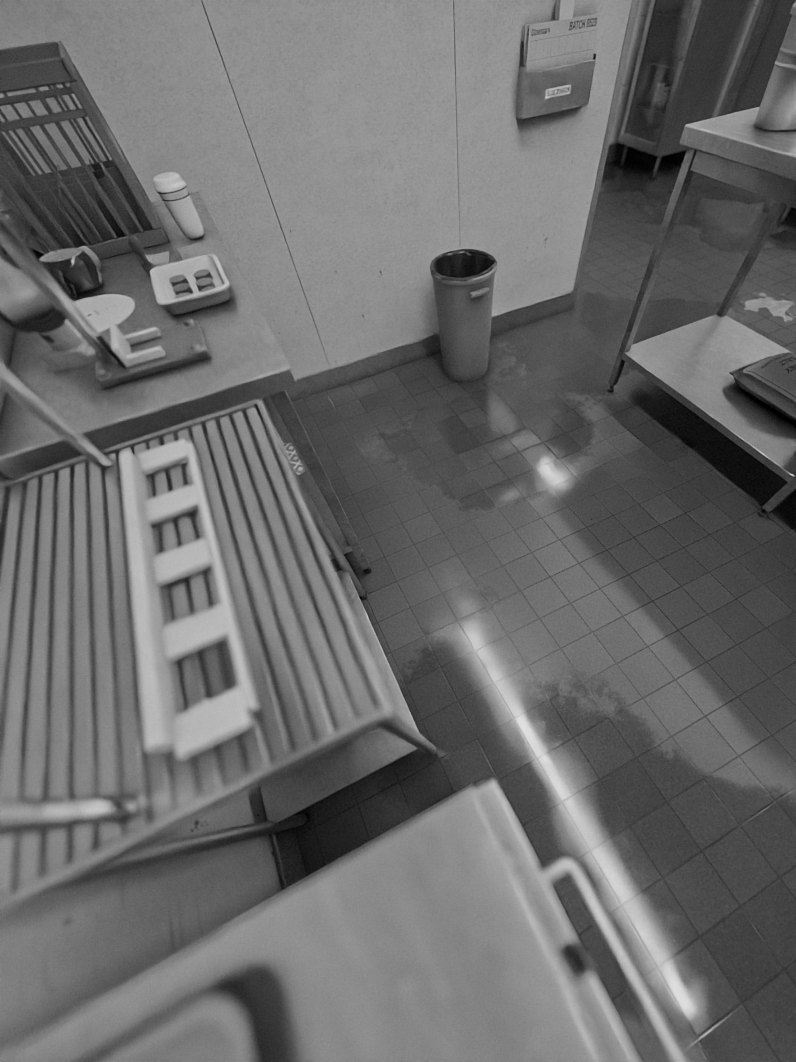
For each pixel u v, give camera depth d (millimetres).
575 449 1745
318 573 521
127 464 604
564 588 1394
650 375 1675
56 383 747
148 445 686
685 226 2843
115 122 1136
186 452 640
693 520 1515
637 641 1281
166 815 388
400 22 1221
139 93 1115
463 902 283
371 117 1355
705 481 1611
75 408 703
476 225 1764
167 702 428
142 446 672
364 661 451
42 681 463
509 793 1080
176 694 447
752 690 1184
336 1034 253
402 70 1301
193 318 848
